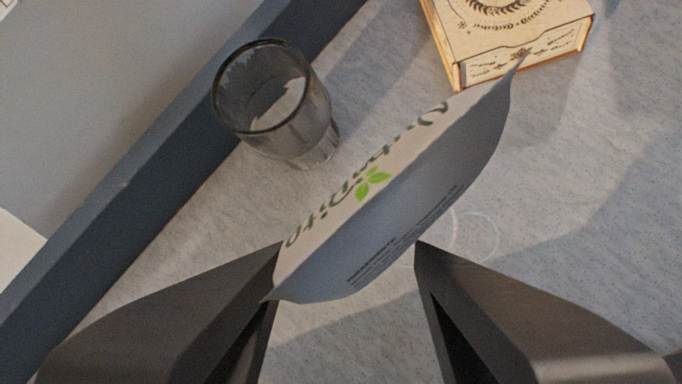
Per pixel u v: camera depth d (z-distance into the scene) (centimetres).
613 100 40.9
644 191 38.3
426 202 12.2
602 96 41.2
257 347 11.7
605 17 43.0
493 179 41.6
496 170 41.8
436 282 12.0
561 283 38.0
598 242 38.1
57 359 7.1
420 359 39.1
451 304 10.8
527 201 40.4
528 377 7.1
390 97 46.2
